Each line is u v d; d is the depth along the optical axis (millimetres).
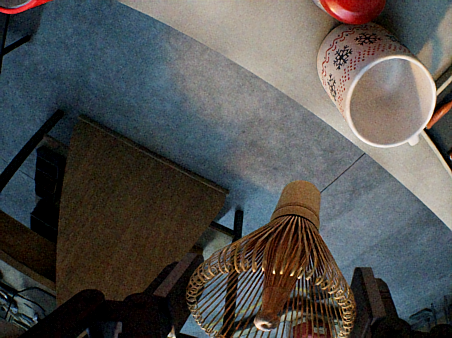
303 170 1502
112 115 1385
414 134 211
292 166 1492
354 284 105
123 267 1019
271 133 1374
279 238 135
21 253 865
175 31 1086
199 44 1119
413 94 226
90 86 1280
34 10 996
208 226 1538
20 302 1154
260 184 1596
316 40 260
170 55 1160
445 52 235
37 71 1226
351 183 1529
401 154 336
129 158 1397
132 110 1358
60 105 1363
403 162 344
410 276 2227
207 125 1380
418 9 213
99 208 1125
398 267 2110
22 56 1163
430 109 193
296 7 240
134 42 1125
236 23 259
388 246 1903
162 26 1073
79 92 1305
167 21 261
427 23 220
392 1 215
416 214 1653
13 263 767
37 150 1239
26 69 1216
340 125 321
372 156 344
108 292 916
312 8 239
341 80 208
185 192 1461
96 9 1019
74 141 1259
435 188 367
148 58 1174
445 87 259
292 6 240
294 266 84
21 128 1490
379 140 226
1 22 737
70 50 1151
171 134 1433
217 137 1420
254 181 1586
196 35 270
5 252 820
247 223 1827
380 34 199
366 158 1406
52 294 836
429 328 2844
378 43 187
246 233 1897
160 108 1339
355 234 1824
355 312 84
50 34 1090
